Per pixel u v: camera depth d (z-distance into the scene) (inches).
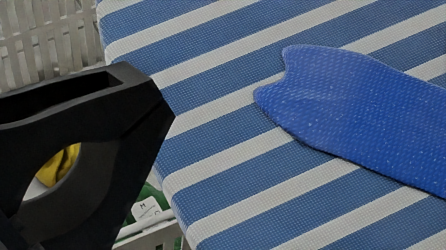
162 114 16.03
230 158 23.60
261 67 25.04
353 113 24.09
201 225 22.63
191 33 25.60
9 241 14.73
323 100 24.29
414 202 23.01
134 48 25.32
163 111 16.03
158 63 25.08
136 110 15.74
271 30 25.69
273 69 25.02
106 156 15.94
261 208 22.88
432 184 23.12
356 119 24.00
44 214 16.07
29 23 73.41
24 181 15.01
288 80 24.68
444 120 24.02
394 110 24.16
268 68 25.03
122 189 16.03
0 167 14.72
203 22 25.80
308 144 23.74
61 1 74.57
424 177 23.21
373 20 25.91
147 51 25.28
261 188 23.17
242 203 22.95
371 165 23.41
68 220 15.89
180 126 24.07
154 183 66.03
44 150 15.04
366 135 23.77
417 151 23.54
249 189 23.15
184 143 23.81
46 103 15.76
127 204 16.16
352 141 23.70
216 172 23.39
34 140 14.90
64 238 15.69
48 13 73.93
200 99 24.50
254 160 23.58
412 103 24.28
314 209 22.88
